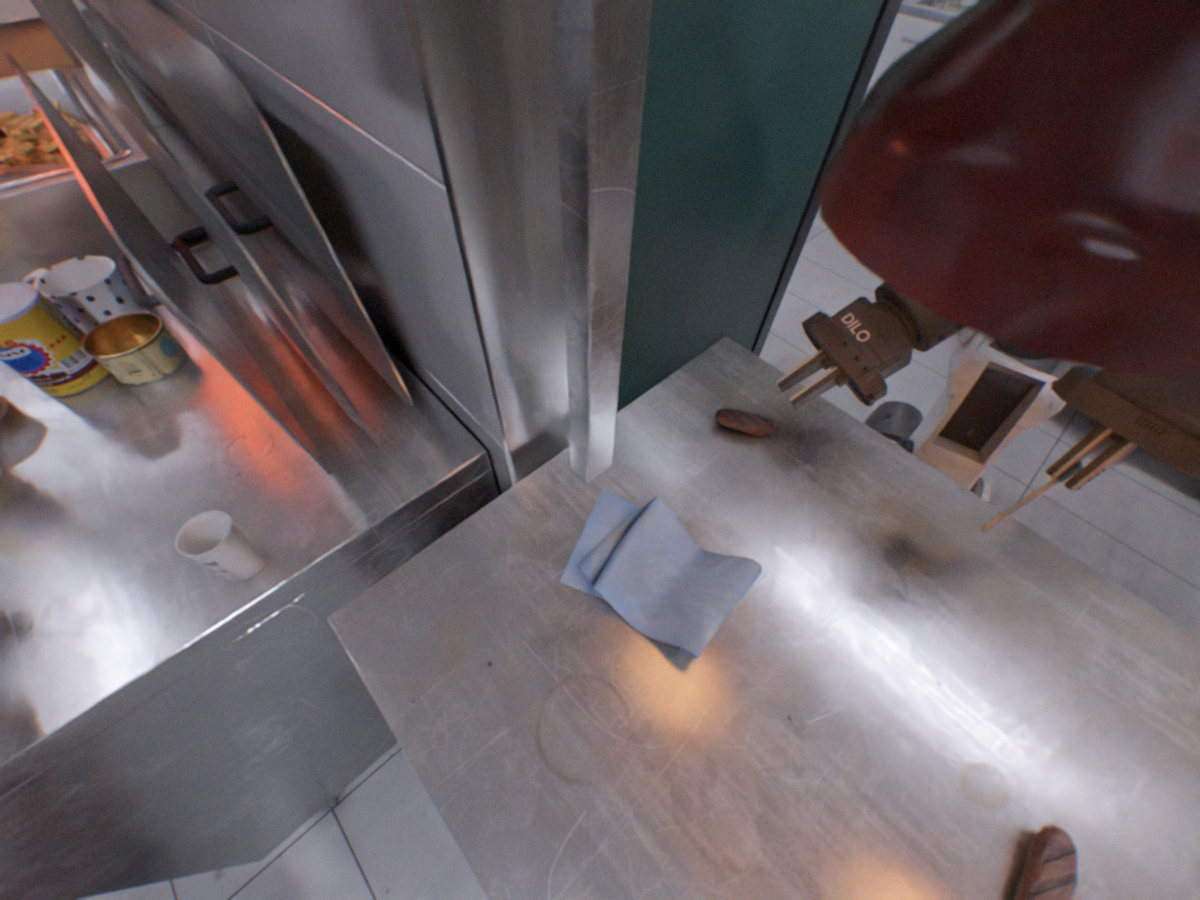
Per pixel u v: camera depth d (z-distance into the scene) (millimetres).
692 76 477
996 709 408
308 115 441
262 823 805
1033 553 494
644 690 412
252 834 804
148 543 506
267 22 393
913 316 481
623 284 350
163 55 434
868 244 138
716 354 663
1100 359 115
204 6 497
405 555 604
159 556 498
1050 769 383
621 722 398
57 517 522
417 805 1081
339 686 696
